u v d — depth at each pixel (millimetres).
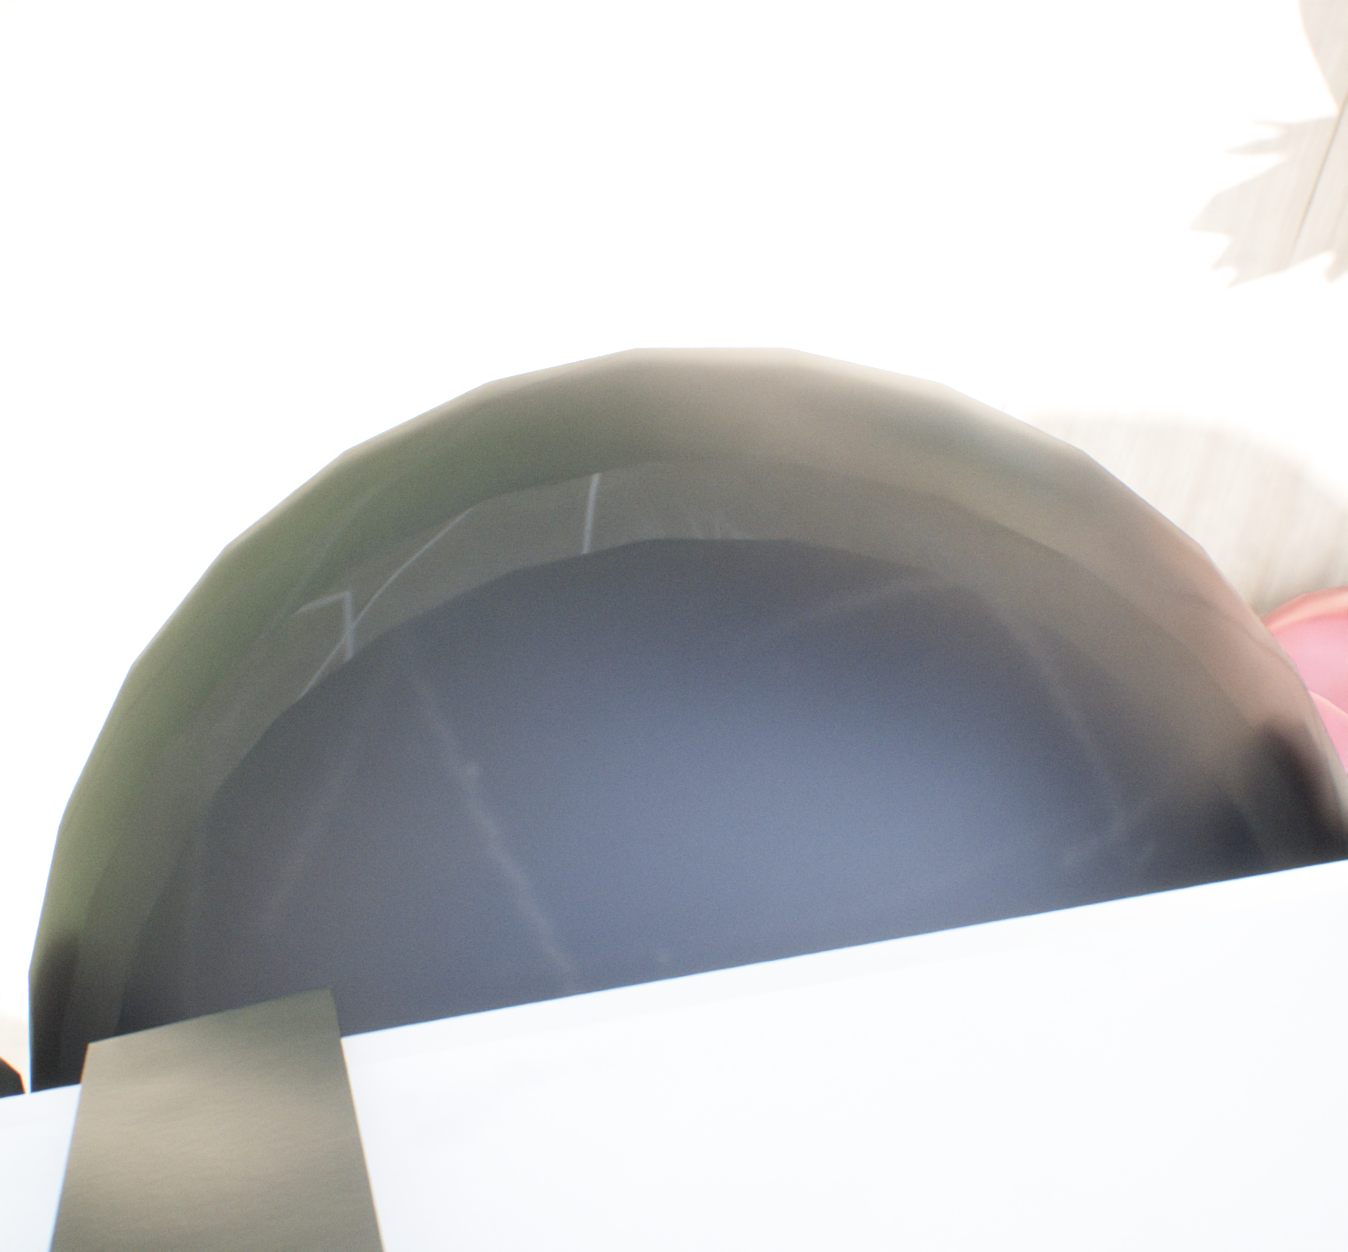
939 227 442
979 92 439
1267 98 438
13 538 453
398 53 439
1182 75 438
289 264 445
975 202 442
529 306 445
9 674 457
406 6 438
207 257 445
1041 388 446
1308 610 438
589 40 438
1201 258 443
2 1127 130
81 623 455
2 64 440
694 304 445
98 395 449
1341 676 433
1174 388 446
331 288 445
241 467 450
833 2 437
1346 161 440
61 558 453
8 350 448
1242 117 439
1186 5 436
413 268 445
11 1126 129
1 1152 127
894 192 441
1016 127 440
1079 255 443
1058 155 440
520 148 441
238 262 445
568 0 437
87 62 440
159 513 452
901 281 444
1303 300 443
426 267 444
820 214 442
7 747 459
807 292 444
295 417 449
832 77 439
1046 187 441
